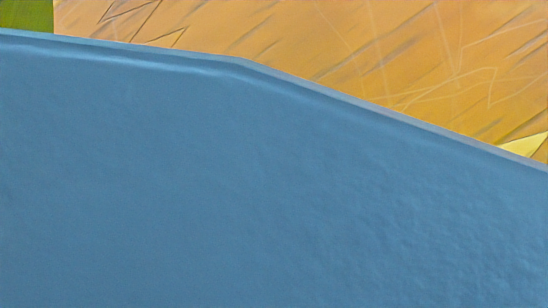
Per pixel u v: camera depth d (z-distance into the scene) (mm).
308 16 158
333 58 159
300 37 159
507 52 157
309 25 158
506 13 156
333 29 158
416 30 157
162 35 160
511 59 157
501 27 156
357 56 159
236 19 159
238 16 158
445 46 157
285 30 158
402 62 159
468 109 160
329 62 159
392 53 158
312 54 159
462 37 157
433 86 159
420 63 158
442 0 156
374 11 157
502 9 155
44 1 97
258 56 160
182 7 159
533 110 159
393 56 158
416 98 160
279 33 159
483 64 158
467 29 157
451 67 158
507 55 157
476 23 156
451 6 156
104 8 159
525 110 159
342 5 157
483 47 157
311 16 158
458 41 157
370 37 158
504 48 157
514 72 158
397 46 158
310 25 158
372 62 159
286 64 160
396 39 158
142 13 159
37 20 97
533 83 158
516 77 158
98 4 159
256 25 159
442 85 159
